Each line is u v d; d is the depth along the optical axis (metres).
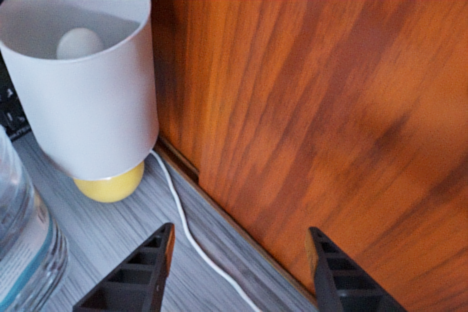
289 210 0.376
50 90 0.281
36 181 0.510
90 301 0.145
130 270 0.163
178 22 0.373
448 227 0.233
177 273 0.454
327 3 0.218
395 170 0.246
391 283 0.311
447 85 0.186
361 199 0.287
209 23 0.338
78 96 0.289
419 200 0.242
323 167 0.302
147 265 0.165
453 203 0.220
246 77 0.315
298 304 0.443
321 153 0.295
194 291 0.443
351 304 0.148
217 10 0.320
